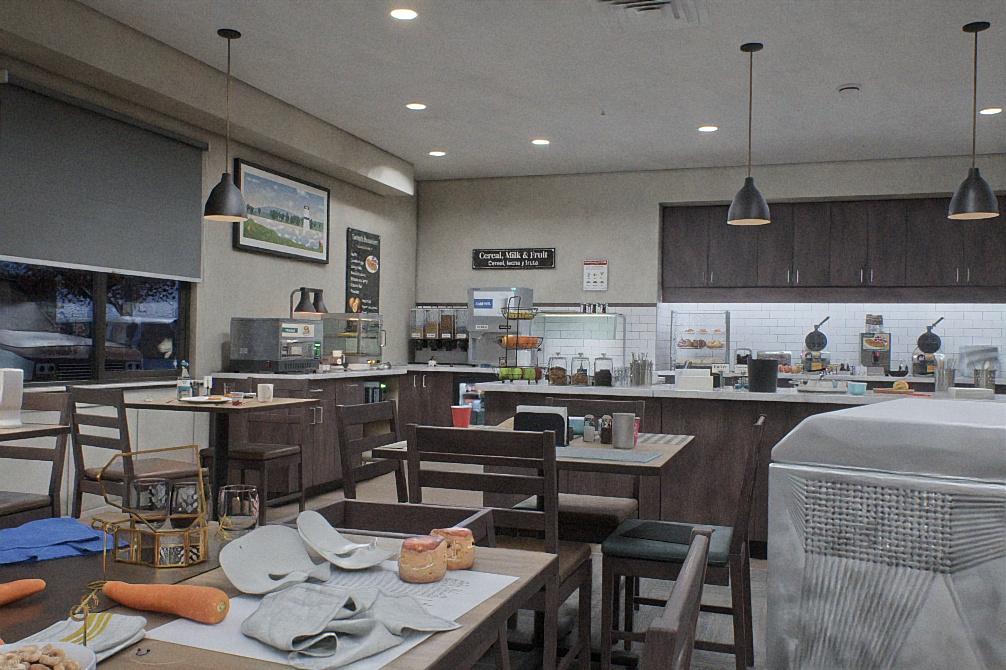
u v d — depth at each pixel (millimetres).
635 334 8245
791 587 1543
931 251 7701
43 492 4552
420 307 8951
